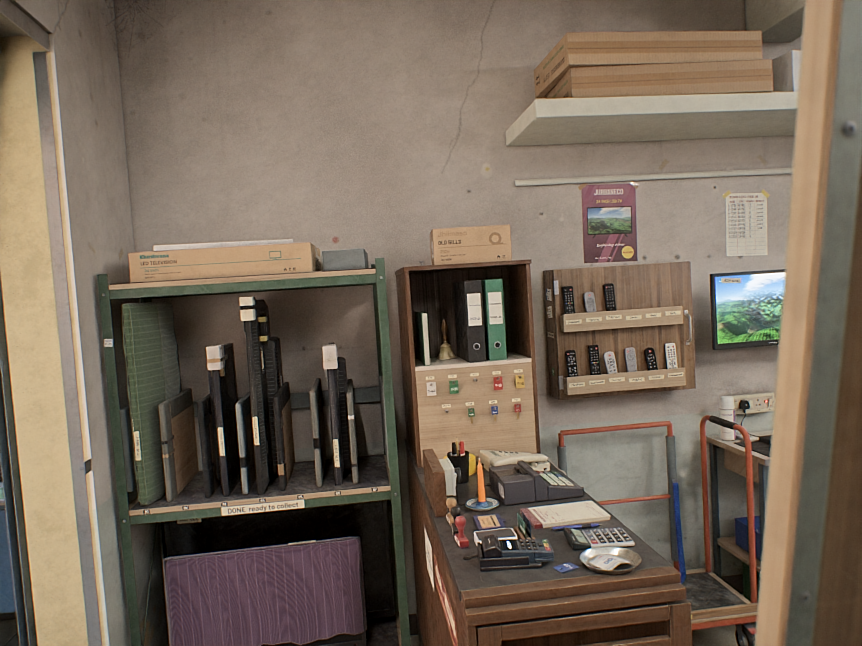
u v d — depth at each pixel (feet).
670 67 8.420
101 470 7.566
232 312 9.488
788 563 1.005
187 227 9.362
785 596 1.018
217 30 9.287
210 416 8.445
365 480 8.463
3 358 7.220
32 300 7.161
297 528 9.204
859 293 0.912
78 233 7.389
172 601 8.247
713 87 8.468
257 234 9.479
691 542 10.473
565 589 4.722
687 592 9.455
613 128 9.080
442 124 9.715
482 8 9.705
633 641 4.757
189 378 9.460
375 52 9.555
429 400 8.158
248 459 8.340
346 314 9.678
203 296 9.431
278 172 9.474
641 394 10.263
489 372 8.230
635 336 9.683
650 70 8.405
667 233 10.193
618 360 9.669
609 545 5.339
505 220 9.889
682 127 9.284
